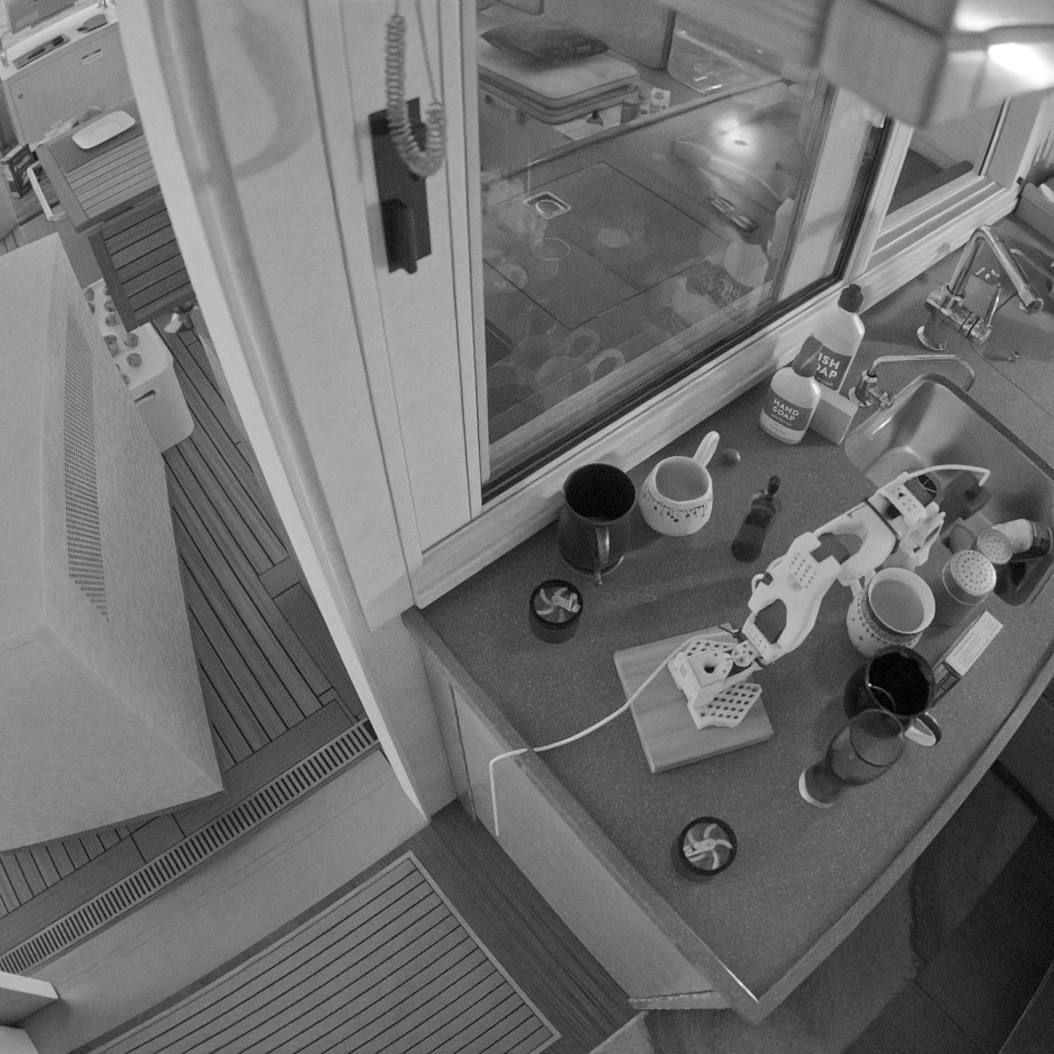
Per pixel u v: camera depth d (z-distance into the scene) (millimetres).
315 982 1506
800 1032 1435
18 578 988
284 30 391
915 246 1301
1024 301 967
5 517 1045
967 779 848
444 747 1421
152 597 1570
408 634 1036
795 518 1075
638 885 794
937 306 1216
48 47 2970
